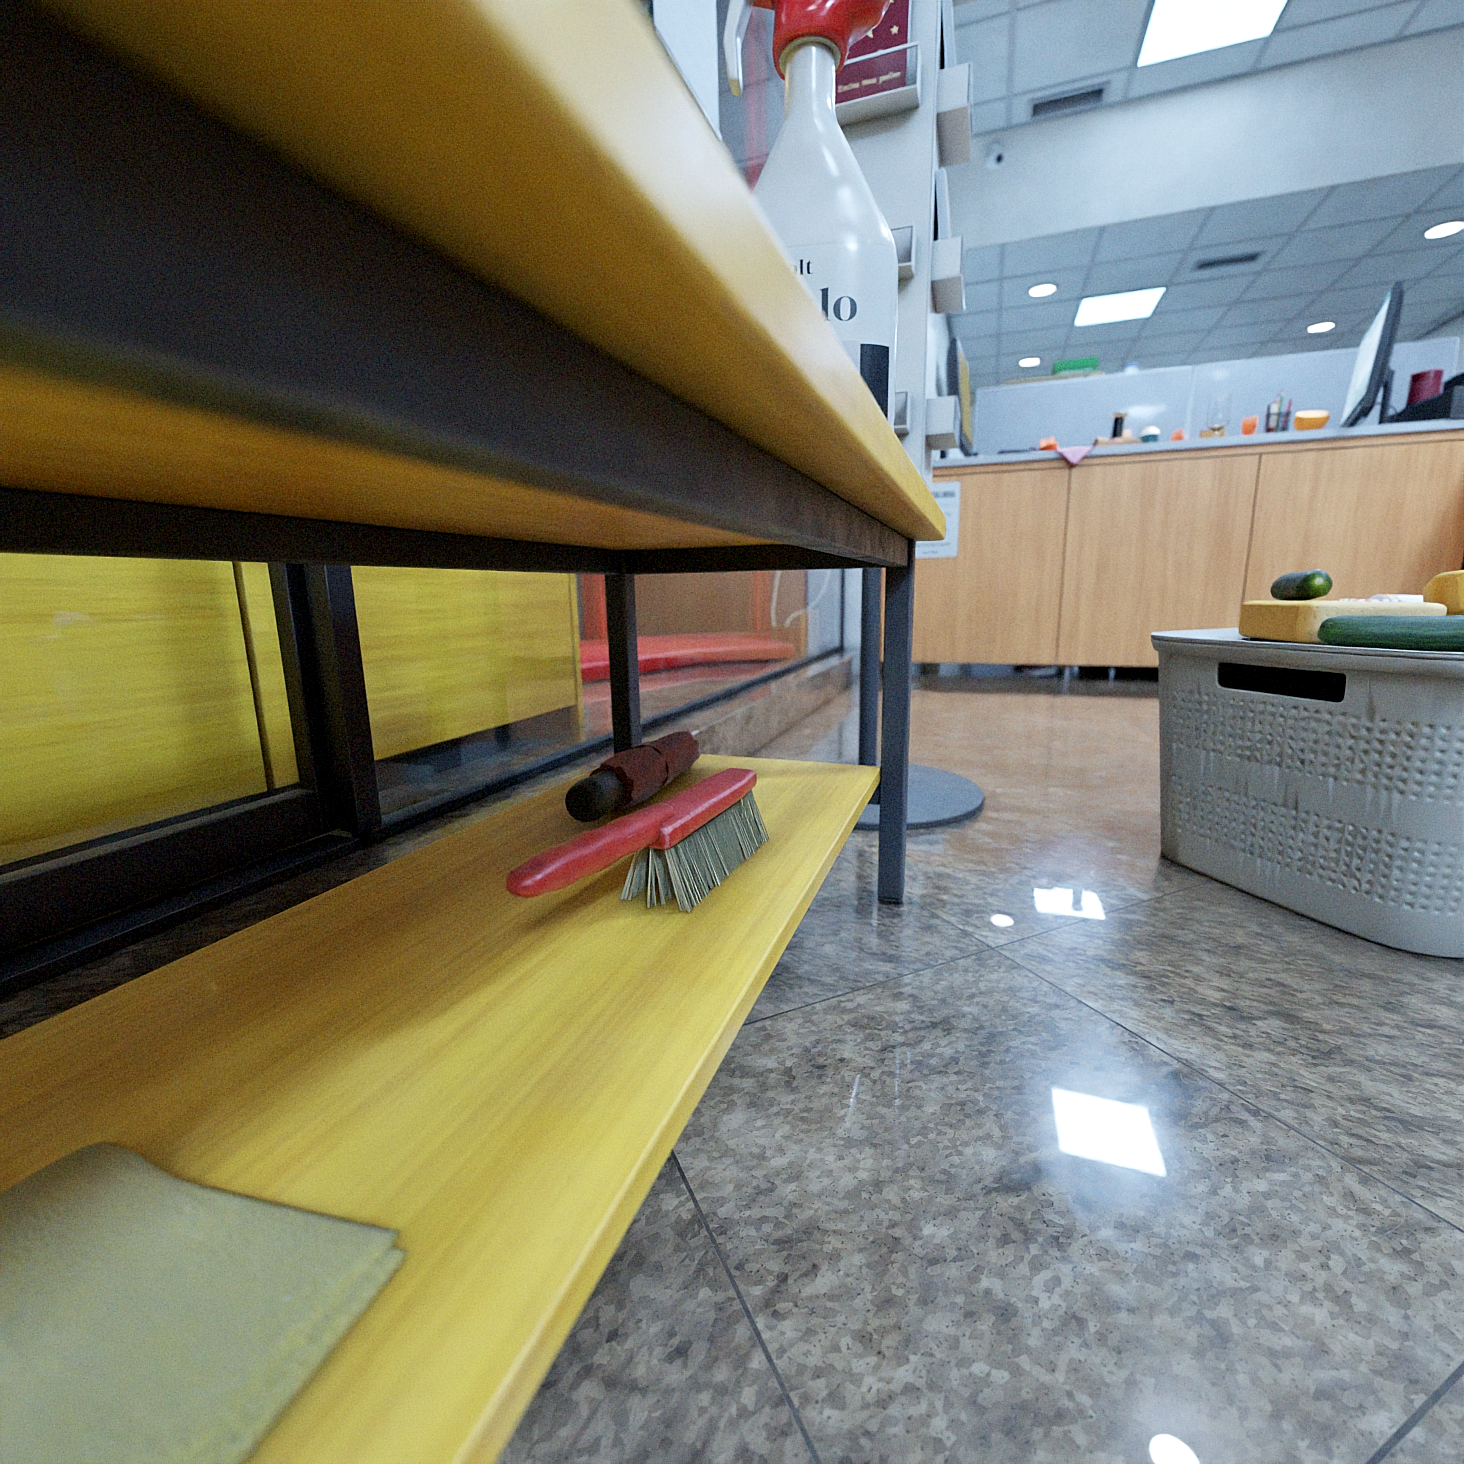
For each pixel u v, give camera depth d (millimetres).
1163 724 938
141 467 285
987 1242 402
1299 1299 367
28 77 63
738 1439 310
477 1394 181
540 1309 202
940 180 1023
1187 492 2552
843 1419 317
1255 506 2490
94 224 68
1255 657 788
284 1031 334
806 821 627
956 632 2921
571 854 359
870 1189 438
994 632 2870
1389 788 691
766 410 212
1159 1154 462
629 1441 310
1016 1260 390
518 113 80
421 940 421
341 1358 190
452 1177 248
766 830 580
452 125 82
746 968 383
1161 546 2612
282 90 76
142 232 72
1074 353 6708
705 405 205
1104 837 1047
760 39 2706
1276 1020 601
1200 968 685
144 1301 200
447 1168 252
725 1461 302
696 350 159
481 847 575
